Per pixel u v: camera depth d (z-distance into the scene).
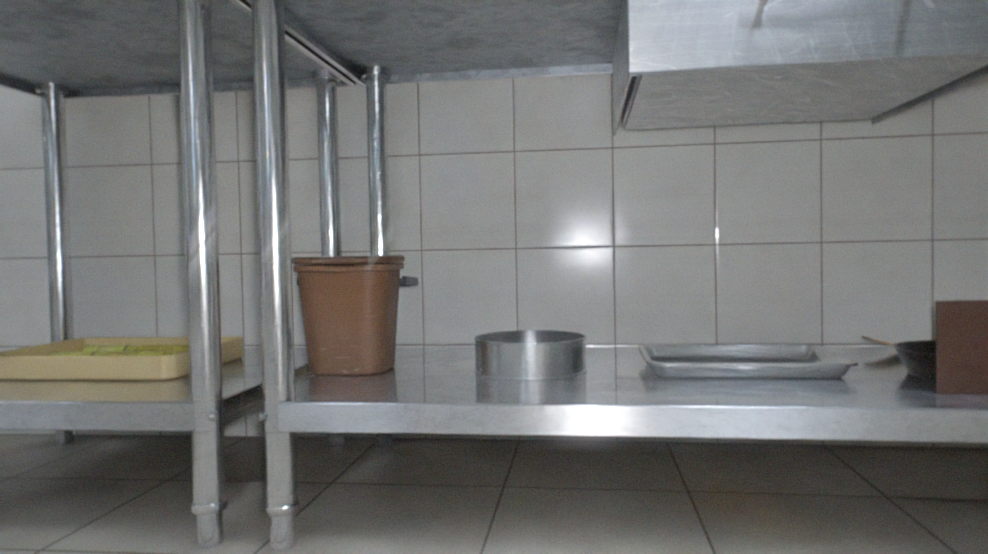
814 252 1.425
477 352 1.153
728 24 0.853
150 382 1.137
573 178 1.480
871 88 1.034
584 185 1.477
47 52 1.310
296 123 1.551
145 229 1.603
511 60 1.412
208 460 0.979
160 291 1.604
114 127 1.605
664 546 0.961
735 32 0.852
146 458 1.435
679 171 1.452
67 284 1.565
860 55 0.836
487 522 1.057
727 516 1.064
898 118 1.397
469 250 1.512
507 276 1.504
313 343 1.167
